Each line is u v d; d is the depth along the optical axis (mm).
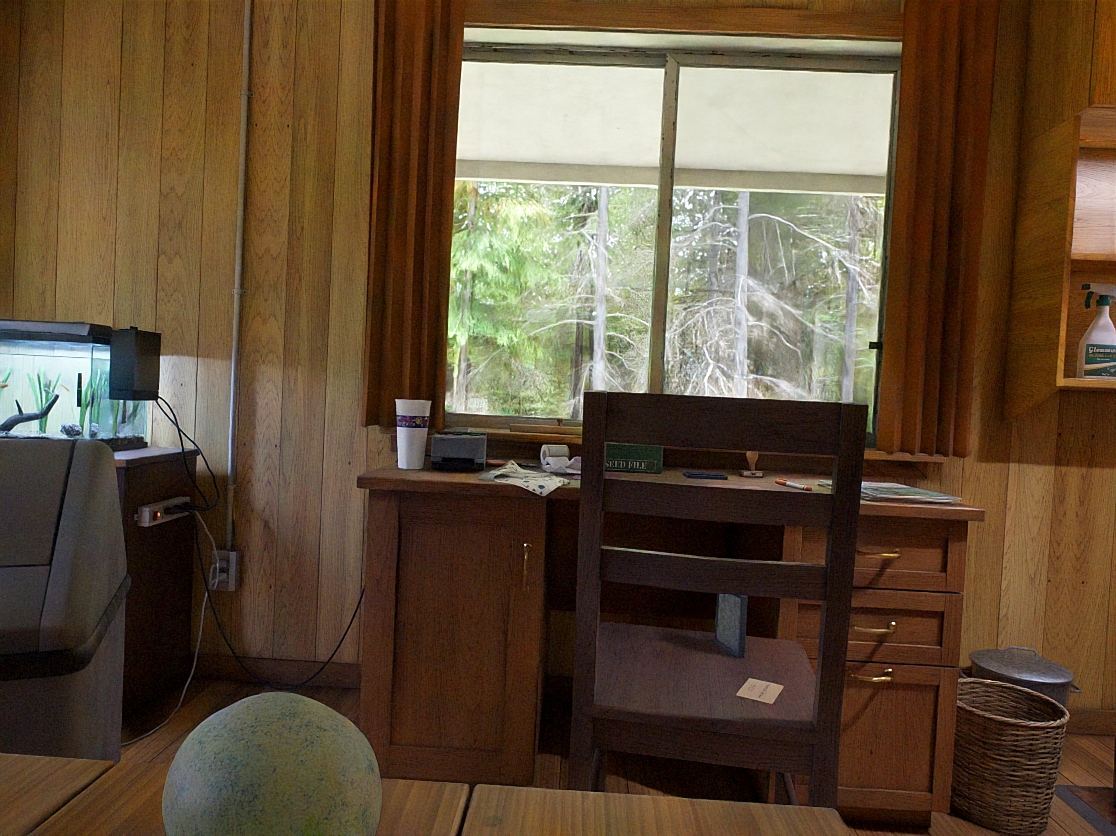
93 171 2281
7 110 2285
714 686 1262
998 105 2184
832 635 1087
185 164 2271
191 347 2286
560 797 369
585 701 1168
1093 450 2203
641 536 2175
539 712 1853
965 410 2122
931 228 2121
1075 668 2223
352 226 2259
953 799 1793
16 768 370
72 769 371
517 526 1638
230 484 2272
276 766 266
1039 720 1793
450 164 2149
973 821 1705
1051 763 1656
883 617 1624
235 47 2255
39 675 820
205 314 2282
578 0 2217
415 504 1644
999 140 2187
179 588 2201
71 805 341
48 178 2286
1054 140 2025
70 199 2286
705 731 1145
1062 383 1966
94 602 899
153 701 2129
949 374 2121
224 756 271
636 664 1348
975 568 2224
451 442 1817
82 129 2279
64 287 2294
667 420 1088
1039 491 2211
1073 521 2211
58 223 2289
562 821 348
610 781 1809
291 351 2276
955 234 2114
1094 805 1788
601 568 1147
